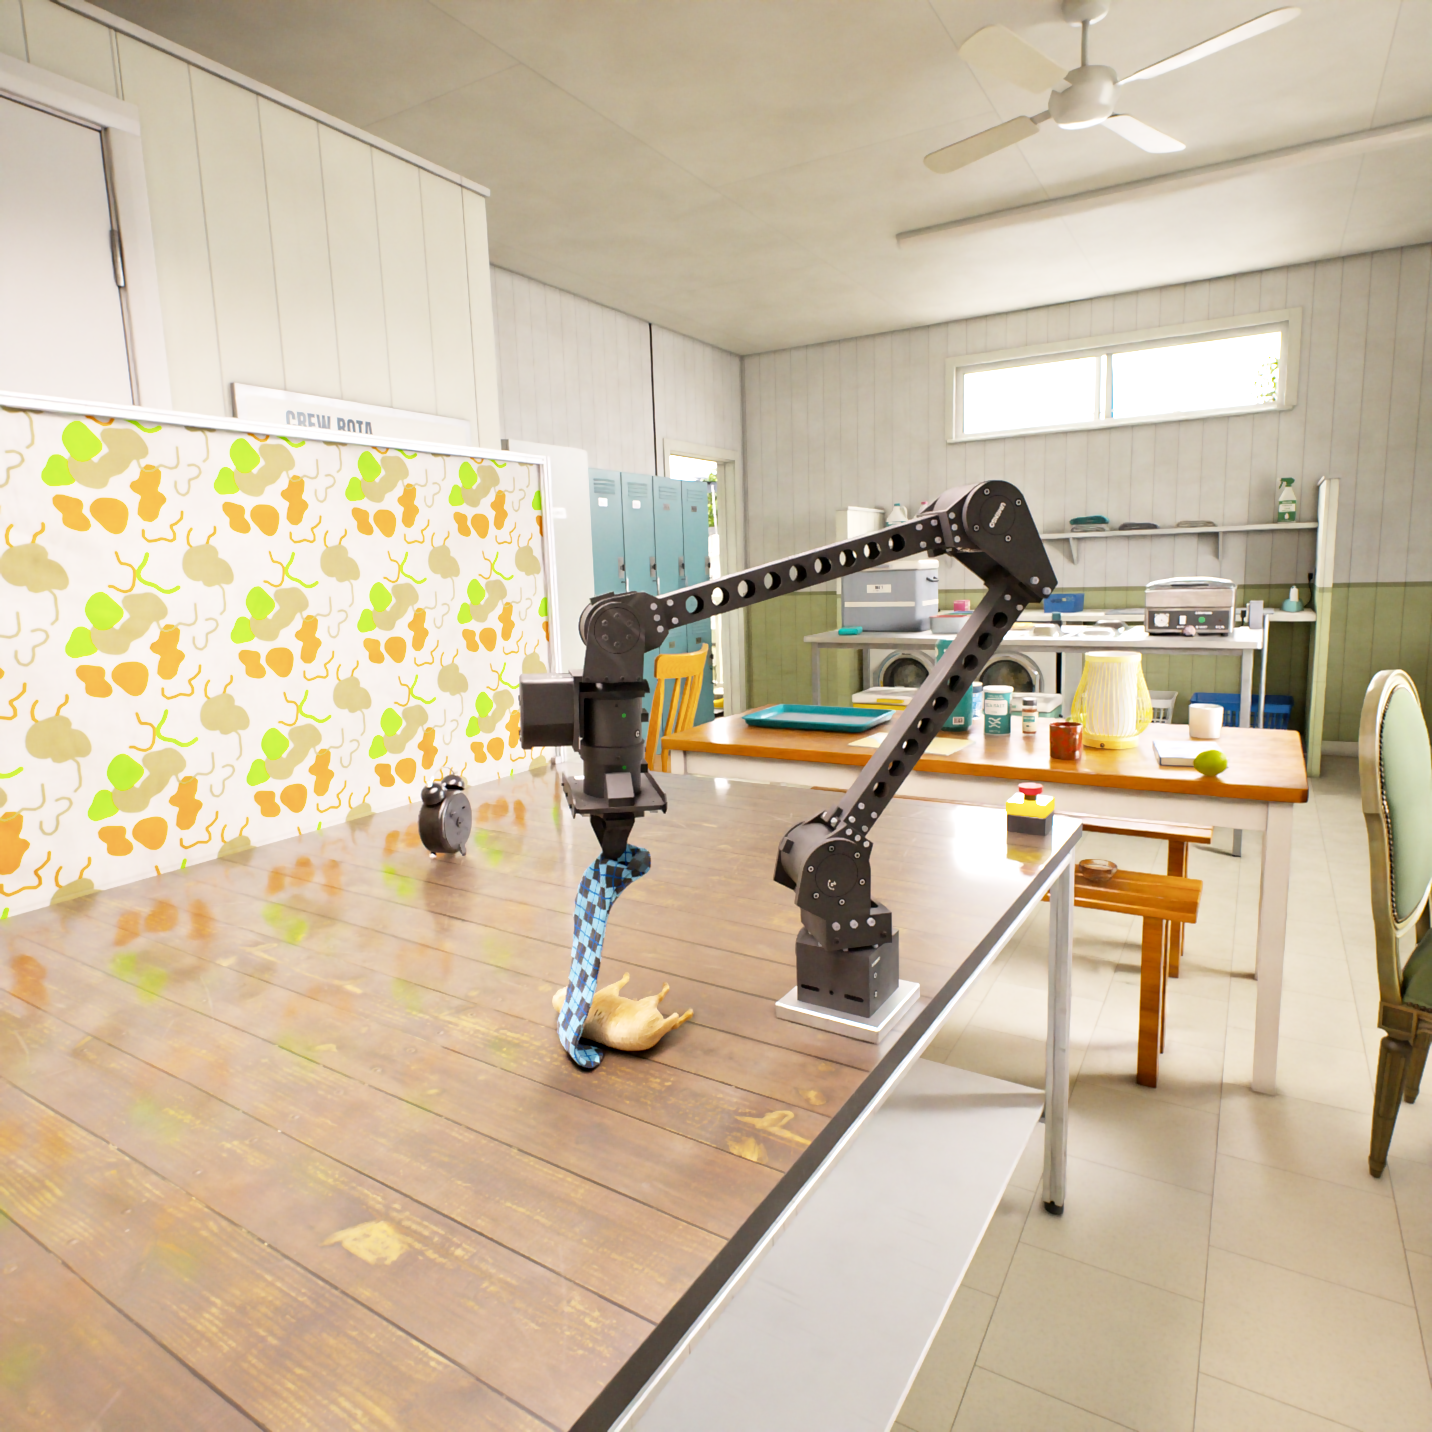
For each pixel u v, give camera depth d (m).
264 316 1.835
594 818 0.906
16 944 1.255
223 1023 1.011
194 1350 0.580
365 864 1.558
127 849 1.496
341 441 1.763
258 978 1.123
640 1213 0.691
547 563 2.274
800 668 7.390
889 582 4.723
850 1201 1.496
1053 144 3.710
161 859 1.542
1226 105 3.433
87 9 1.531
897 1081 0.966
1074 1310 1.548
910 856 1.507
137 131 1.581
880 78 3.162
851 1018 0.942
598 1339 0.578
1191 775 2.150
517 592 2.203
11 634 1.346
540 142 3.551
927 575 4.735
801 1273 1.347
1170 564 5.939
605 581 5.176
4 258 1.437
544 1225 0.681
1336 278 5.295
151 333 1.615
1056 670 5.821
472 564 2.080
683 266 5.059
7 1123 0.834
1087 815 2.887
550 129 3.449
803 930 1.008
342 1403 0.539
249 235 1.801
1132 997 2.637
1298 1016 2.499
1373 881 1.762
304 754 1.754
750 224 4.471
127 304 1.589
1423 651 5.340
